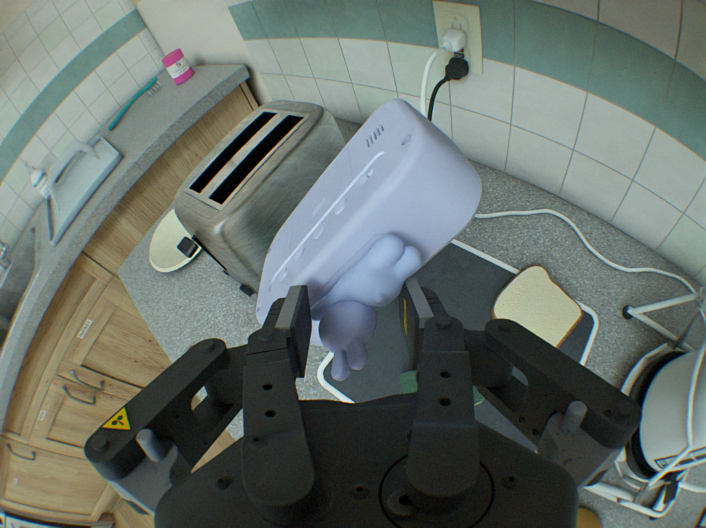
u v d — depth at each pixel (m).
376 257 0.121
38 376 0.562
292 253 0.170
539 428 0.071
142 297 0.600
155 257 0.626
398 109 0.139
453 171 0.121
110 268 0.703
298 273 0.149
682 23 0.112
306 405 0.072
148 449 0.055
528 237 0.465
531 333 0.087
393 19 0.407
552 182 0.473
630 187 0.354
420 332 0.105
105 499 0.868
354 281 0.125
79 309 0.652
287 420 0.059
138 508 0.052
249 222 0.382
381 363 0.426
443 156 0.119
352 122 0.702
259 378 0.072
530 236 0.465
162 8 0.680
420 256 0.125
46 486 0.567
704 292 0.211
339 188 0.154
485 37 0.345
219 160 0.441
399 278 0.127
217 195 0.402
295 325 0.108
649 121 0.256
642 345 0.328
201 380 0.081
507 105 0.419
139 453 0.056
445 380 0.067
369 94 0.596
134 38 0.819
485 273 0.452
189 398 0.076
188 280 0.587
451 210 0.125
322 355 0.454
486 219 0.499
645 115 0.255
